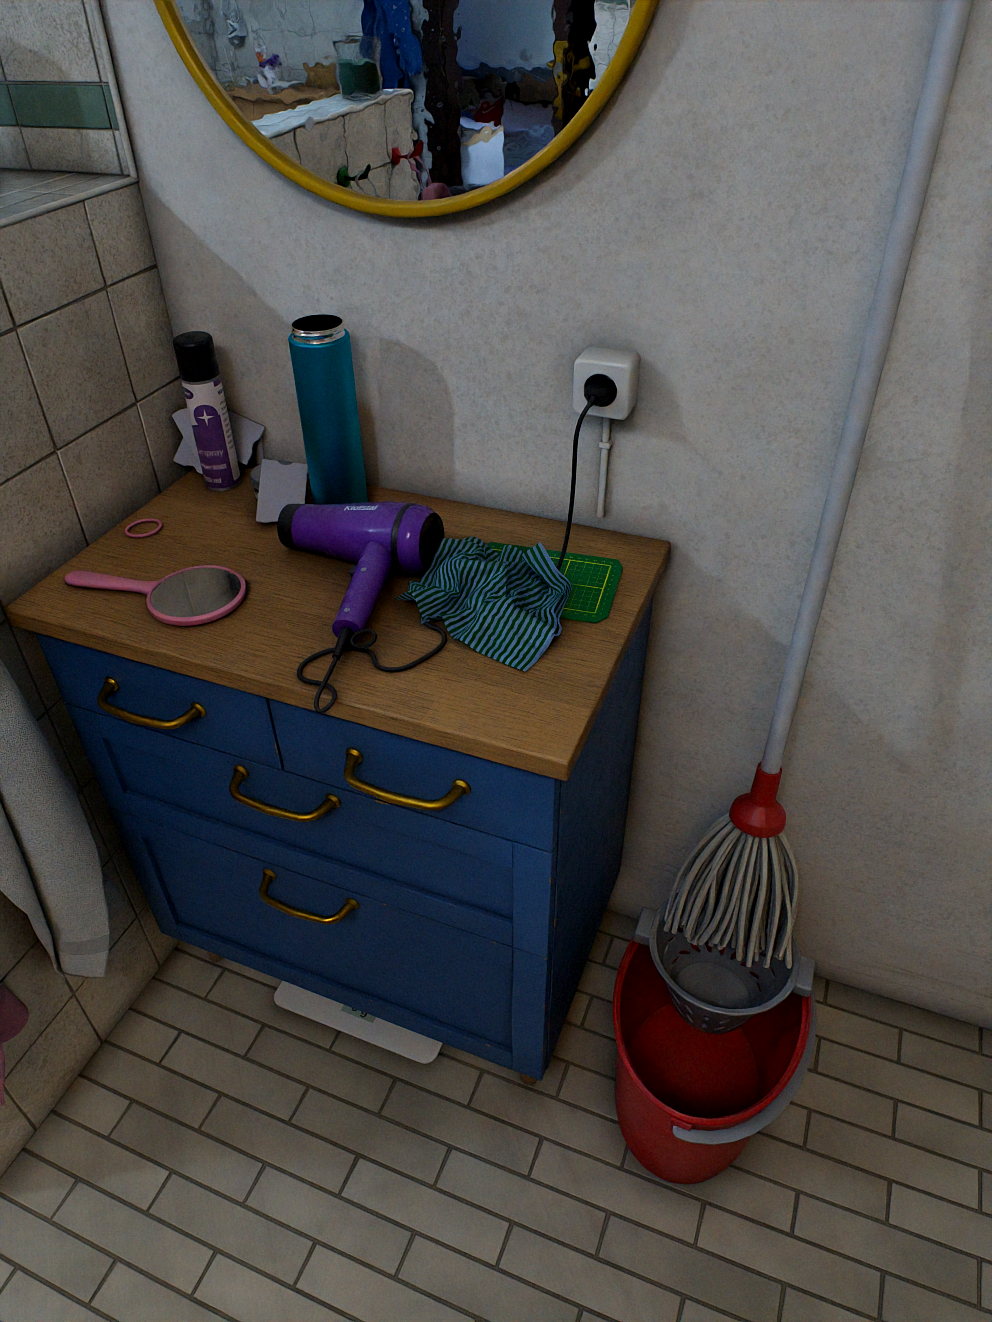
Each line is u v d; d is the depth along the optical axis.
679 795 1.420
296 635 1.011
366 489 1.211
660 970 1.246
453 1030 1.304
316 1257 1.234
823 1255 1.222
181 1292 1.204
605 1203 1.281
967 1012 1.464
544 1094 1.406
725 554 1.136
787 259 0.908
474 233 1.015
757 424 1.022
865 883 1.380
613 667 0.962
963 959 1.396
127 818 1.293
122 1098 1.410
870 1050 1.446
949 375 0.914
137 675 1.066
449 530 1.178
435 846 1.054
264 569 1.116
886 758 1.227
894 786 1.250
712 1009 1.199
